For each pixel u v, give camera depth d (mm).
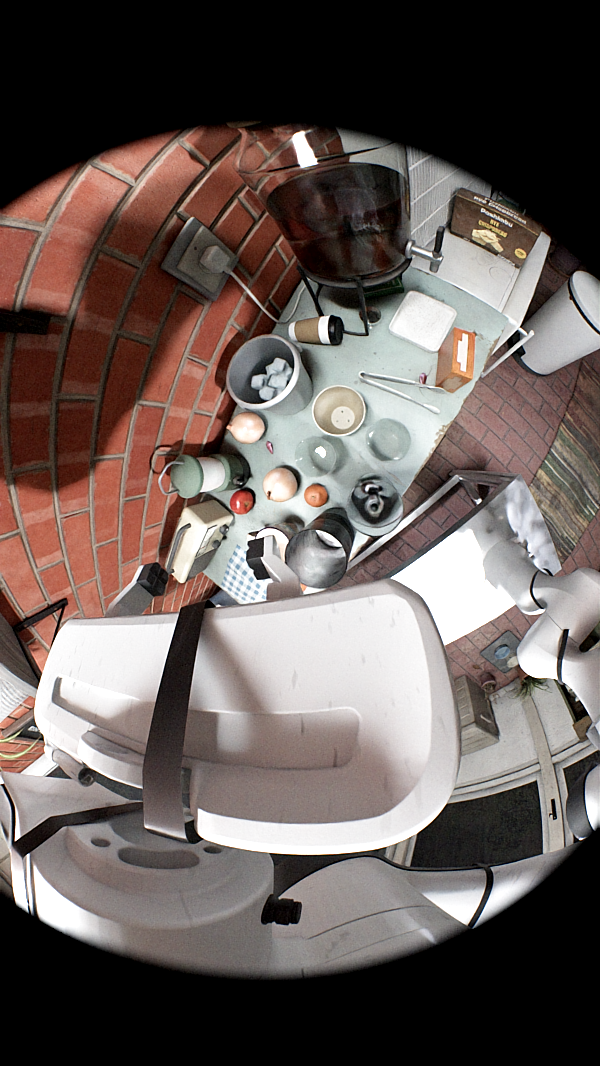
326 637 58
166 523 582
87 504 324
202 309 225
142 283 130
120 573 532
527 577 286
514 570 337
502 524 414
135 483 400
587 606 115
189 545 544
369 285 155
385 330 265
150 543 572
